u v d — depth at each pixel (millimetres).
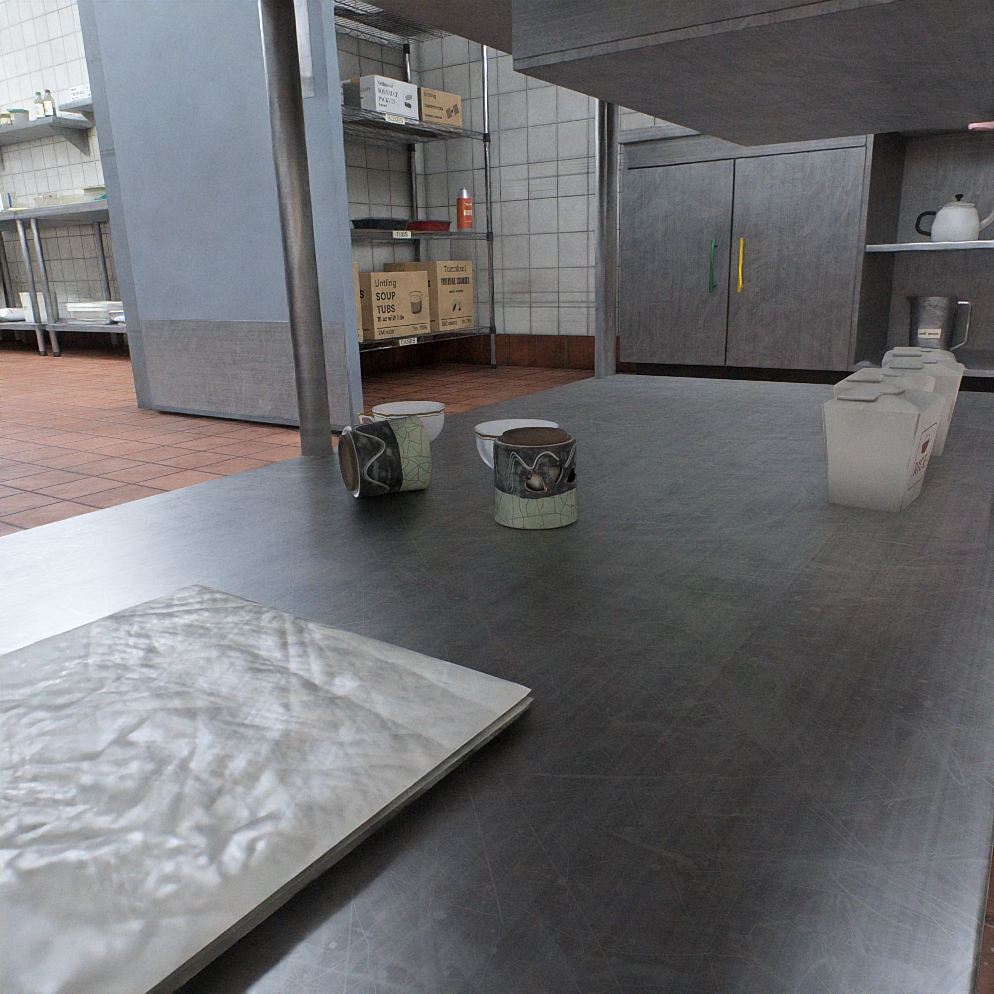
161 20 2433
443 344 4192
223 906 291
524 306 3884
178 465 2106
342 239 2268
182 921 284
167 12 2411
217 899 294
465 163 3872
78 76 5285
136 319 2938
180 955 272
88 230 5628
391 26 3465
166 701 428
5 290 6411
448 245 4037
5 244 6249
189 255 2620
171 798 348
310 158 2247
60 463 2168
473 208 3907
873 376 866
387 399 3080
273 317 2478
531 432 766
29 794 356
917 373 895
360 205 3680
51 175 5708
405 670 454
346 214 2268
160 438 2464
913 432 720
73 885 302
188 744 390
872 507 765
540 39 811
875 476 754
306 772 367
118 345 5669
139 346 2967
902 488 743
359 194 3666
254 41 2255
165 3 2407
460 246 4000
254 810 341
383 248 3840
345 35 3478
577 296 3720
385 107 3201
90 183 5488
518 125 3675
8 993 256
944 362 972
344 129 3542
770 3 692
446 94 3494
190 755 380
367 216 3725
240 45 2286
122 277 2923
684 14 732
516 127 3683
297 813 336
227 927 283
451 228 4003
